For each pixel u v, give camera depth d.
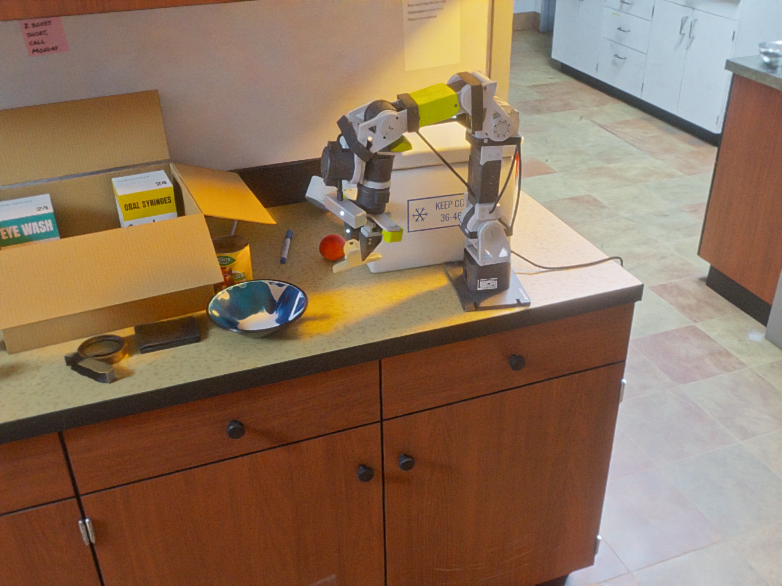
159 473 1.403
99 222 1.640
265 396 1.406
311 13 1.755
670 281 3.396
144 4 1.325
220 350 1.401
